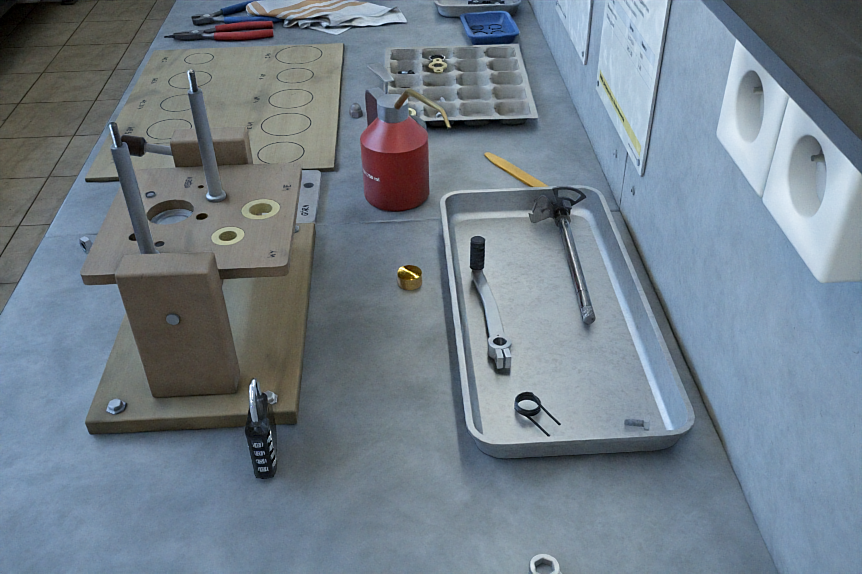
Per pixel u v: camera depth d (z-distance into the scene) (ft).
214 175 2.378
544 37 4.390
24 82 11.295
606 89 3.105
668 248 2.511
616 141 3.048
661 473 2.090
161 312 2.075
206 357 2.174
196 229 2.306
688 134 2.292
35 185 9.101
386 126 2.936
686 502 2.018
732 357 2.057
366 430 2.222
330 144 3.462
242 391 2.272
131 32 12.708
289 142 3.482
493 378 2.363
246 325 2.494
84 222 3.057
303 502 2.038
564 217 2.911
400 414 2.266
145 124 3.639
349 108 3.774
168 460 2.151
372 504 2.030
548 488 2.059
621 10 2.853
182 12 4.814
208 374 2.211
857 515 1.511
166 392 2.243
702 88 2.172
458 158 3.389
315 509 2.021
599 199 2.948
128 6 13.643
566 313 2.586
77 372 2.421
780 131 1.392
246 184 2.495
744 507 2.003
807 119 1.297
